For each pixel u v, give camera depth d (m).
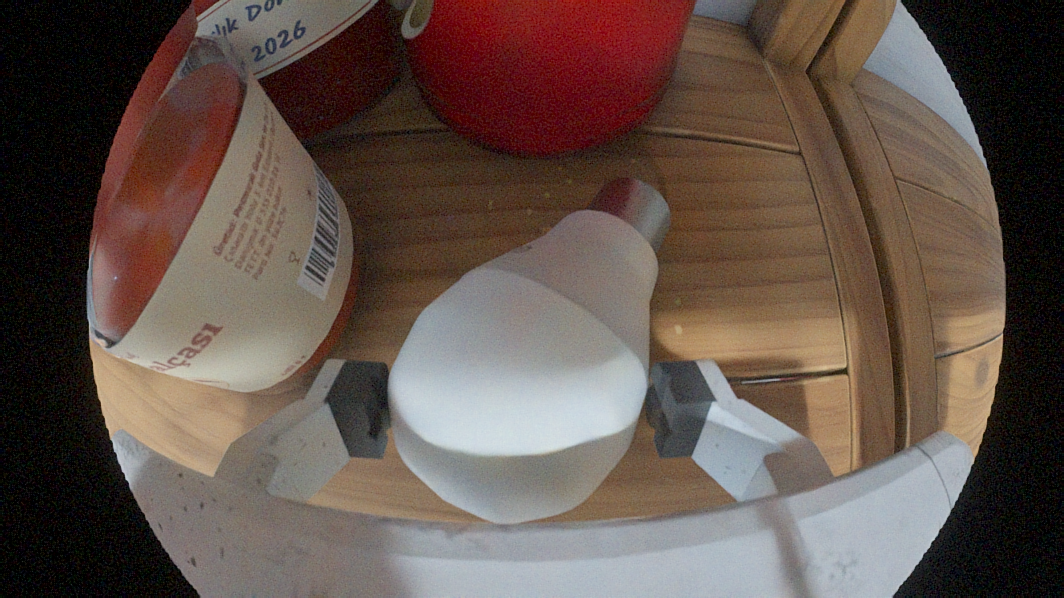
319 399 0.076
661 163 0.156
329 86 0.134
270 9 0.085
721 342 0.135
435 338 0.078
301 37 0.104
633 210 0.115
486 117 0.127
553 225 0.146
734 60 0.179
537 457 0.069
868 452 0.121
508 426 0.069
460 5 0.084
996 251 0.158
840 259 0.146
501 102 0.119
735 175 0.156
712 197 0.152
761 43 0.181
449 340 0.077
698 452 0.086
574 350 0.076
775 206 0.152
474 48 0.099
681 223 0.148
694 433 0.085
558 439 0.071
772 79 0.179
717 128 0.163
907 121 0.181
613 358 0.080
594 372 0.076
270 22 0.090
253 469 0.056
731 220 0.149
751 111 0.168
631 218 0.114
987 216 0.168
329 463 0.078
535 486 0.071
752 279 0.142
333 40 0.118
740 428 0.074
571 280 0.086
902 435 0.126
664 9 0.090
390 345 0.132
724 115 0.166
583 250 0.096
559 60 0.101
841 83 0.183
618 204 0.117
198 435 0.118
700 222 0.148
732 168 0.157
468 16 0.087
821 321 0.137
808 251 0.146
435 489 0.077
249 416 0.122
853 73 0.174
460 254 0.142
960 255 0.151
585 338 0.078
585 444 0.074
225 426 0.120
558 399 0.072
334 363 0.087
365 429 0.080
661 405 0.093
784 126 0.166
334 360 0.089
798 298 0.140
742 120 0.165
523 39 0.093
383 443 0.087
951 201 0.164
